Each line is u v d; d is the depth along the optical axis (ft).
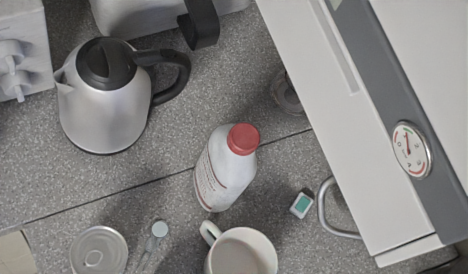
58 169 3.242
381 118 1.859
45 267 3.078
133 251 3.174
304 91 2.285
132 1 3.080
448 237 1.728
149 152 3.354
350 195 2.196
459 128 1.545
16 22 2.609
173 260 3.194
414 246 1.932
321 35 1.972
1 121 3.272
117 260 2.804
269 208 3.368
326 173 3.489
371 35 1.777
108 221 3.201
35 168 3.224
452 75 1.510
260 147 3.472
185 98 3.489
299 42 2.204
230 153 2.687
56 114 3.334
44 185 3.204
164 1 3.197
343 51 1.945
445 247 3.470
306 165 3.484
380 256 2.157
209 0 3.178
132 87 2.797
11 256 4.420
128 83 2.767
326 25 1.970
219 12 3.547
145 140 3.372
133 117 2.947
